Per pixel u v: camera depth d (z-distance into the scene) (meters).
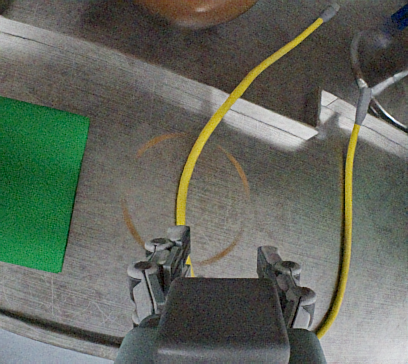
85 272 0.248
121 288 0.254
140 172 0.280
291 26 0.377
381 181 0.368
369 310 0.324
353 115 0.364
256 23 0.360
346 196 0.339
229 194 0.301
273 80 0.347
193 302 0.094
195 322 0.084
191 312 0.089
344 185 0.347
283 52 0.353
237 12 0.277
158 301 0.139
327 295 0.311
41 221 0.240
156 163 0.286
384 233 0.352
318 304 0.305
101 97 0.283
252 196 0.308
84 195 0.261
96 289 0.247
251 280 0.105
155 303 0.137
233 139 0.315
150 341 0.108
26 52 0.269
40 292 0.233
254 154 0.319
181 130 0.300
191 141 0.301
